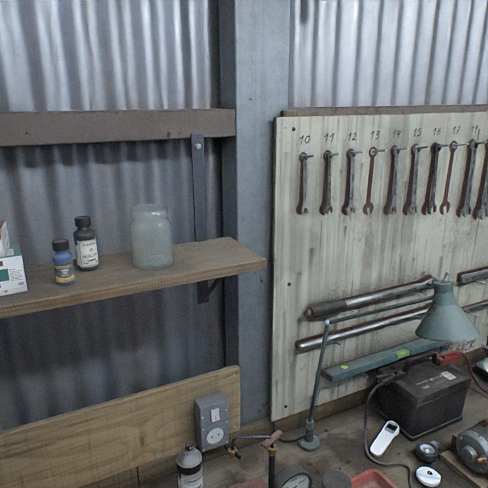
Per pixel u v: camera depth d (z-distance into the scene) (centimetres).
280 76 107.8
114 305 116.5
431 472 120.6
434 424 138.7
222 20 104.8
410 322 151.0
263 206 115.8
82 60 96.9
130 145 107.1
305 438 134.7
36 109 96.9
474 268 158.5
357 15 124.1
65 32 95.1
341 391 145.2
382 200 129.8
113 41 98.6
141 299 119.2
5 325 105.8
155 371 128.9
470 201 147.3
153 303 122.3
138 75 104.0
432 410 135.8
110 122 93.7
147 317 122.5
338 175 120.1
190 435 124.1
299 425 142.6
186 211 117.5
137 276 87.3
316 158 115.4
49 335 110.5
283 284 122.1
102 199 107.5
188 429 123.2
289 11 104.2
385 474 124.4
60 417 105.6
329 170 116.6
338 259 128.5
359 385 148.4
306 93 124.0
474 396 156.9
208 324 131.7
